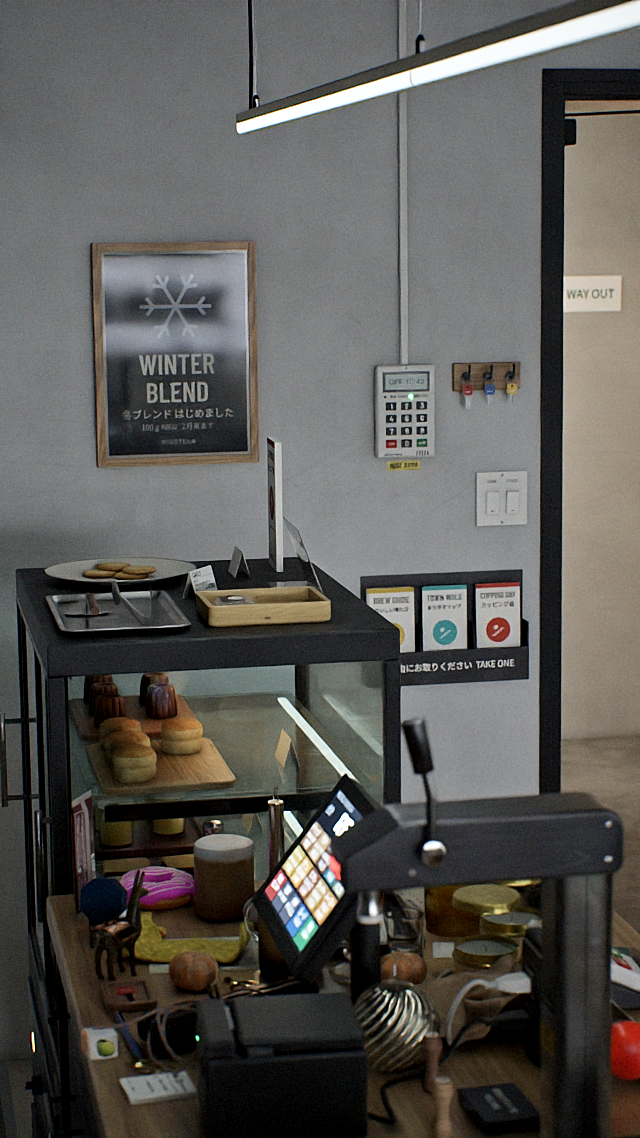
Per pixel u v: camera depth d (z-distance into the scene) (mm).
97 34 4415
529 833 1881
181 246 4495
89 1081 2334
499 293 4668
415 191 4597
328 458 4648
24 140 4418
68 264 4474
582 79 4626
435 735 4793
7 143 4412
